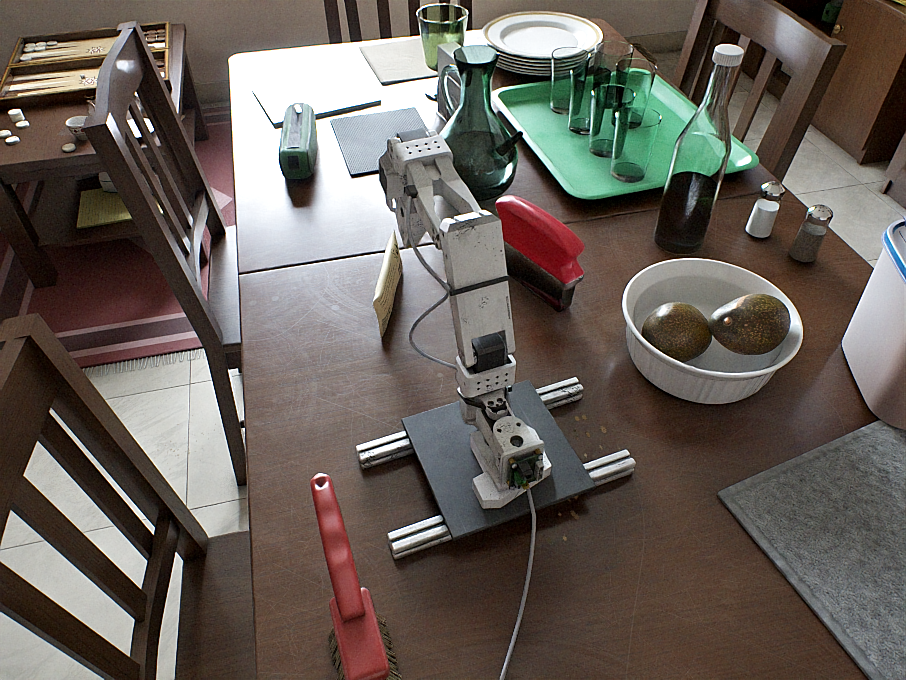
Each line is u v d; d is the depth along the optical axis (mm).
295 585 660
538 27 1552
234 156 1229
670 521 708
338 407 817
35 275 2098
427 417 772
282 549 687
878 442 774
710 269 901
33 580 1463
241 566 999
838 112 2682
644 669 605
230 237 1567
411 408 816
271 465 758
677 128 1293
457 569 671
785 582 661
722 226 1075
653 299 911
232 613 950
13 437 641
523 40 1499
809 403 820
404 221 774
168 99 1351
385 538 695
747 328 784
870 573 663
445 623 634
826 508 714
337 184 1163
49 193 2258
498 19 1545
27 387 671
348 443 779
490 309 644
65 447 742
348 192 1146
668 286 910
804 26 1242
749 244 1042
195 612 951
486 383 679
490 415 684
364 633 567
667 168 1192
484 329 649
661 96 1378
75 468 752
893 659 606
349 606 576
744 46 1412
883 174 2603
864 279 983
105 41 2399
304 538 695
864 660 606
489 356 660
